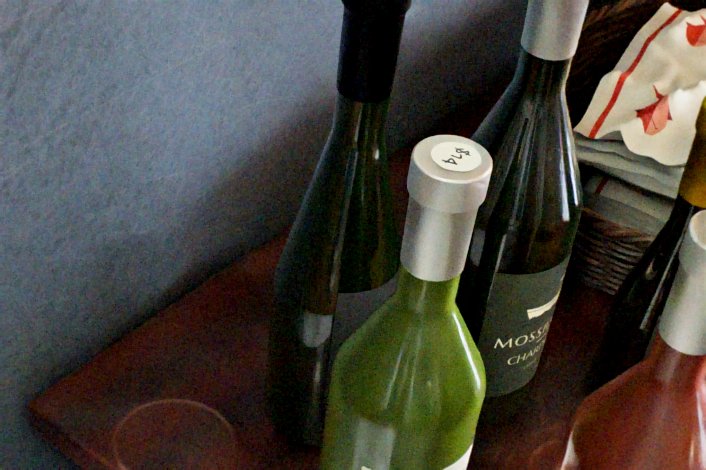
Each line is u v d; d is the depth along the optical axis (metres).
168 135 0.811
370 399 0.608
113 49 0.726
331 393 0.634
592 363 0.841
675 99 0.933
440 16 1.021
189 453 0.786
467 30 1.072
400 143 1.078
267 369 0.790
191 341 0.859
